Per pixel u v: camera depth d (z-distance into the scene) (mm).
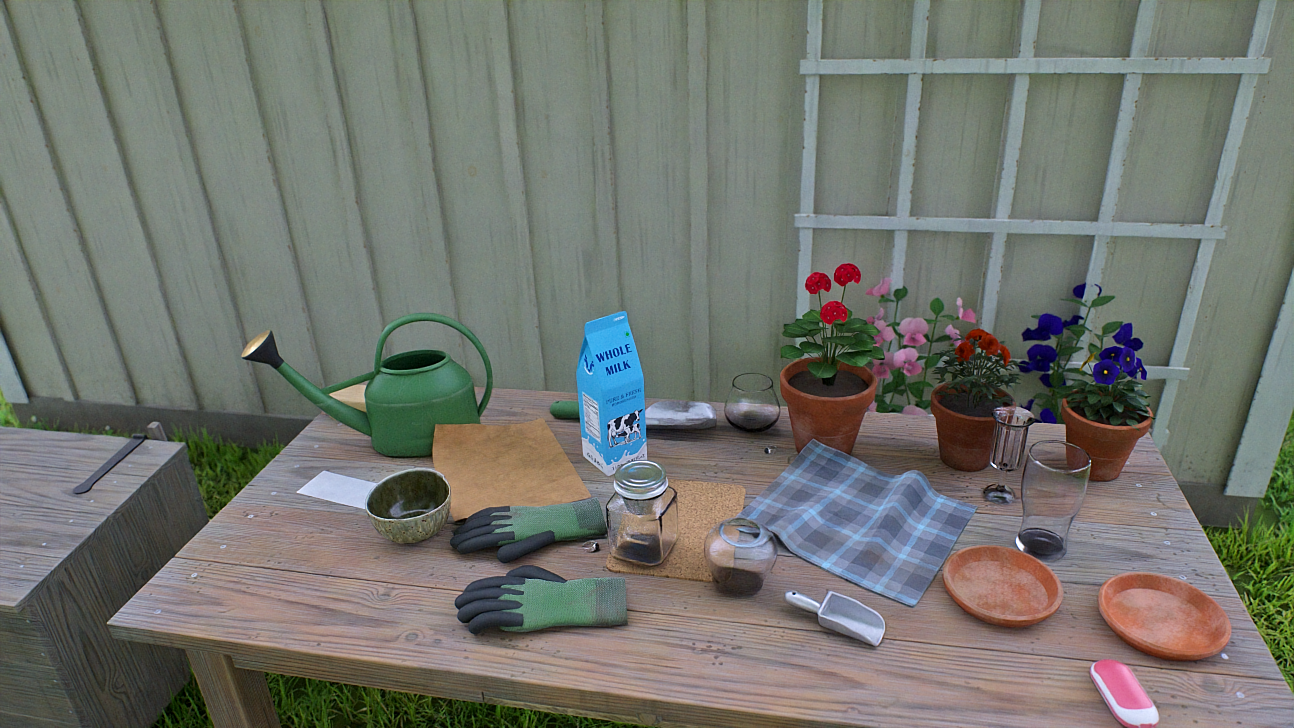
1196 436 2351
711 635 1142
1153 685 1036
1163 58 1919
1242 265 2130
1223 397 2288
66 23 2470
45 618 1642
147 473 1891
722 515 1361
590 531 1324
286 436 2985
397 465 1531
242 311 2803
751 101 2192
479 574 1268
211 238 2679
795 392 1417
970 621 1143
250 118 2469
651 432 1593
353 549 1330
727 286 2429
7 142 2693
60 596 1674
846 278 1352
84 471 1910
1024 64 1981
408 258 2592
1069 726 991
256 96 2444
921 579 1213
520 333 2631
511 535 1297
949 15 2014
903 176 2156
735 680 1074
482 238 2514
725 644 1127
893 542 1278
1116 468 1384
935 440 1529
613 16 2166
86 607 1737
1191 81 1974
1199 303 2148
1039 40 2000
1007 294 2281
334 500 1445
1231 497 2394
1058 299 2260
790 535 1294
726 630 1149
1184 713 998
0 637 1657
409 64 2306
